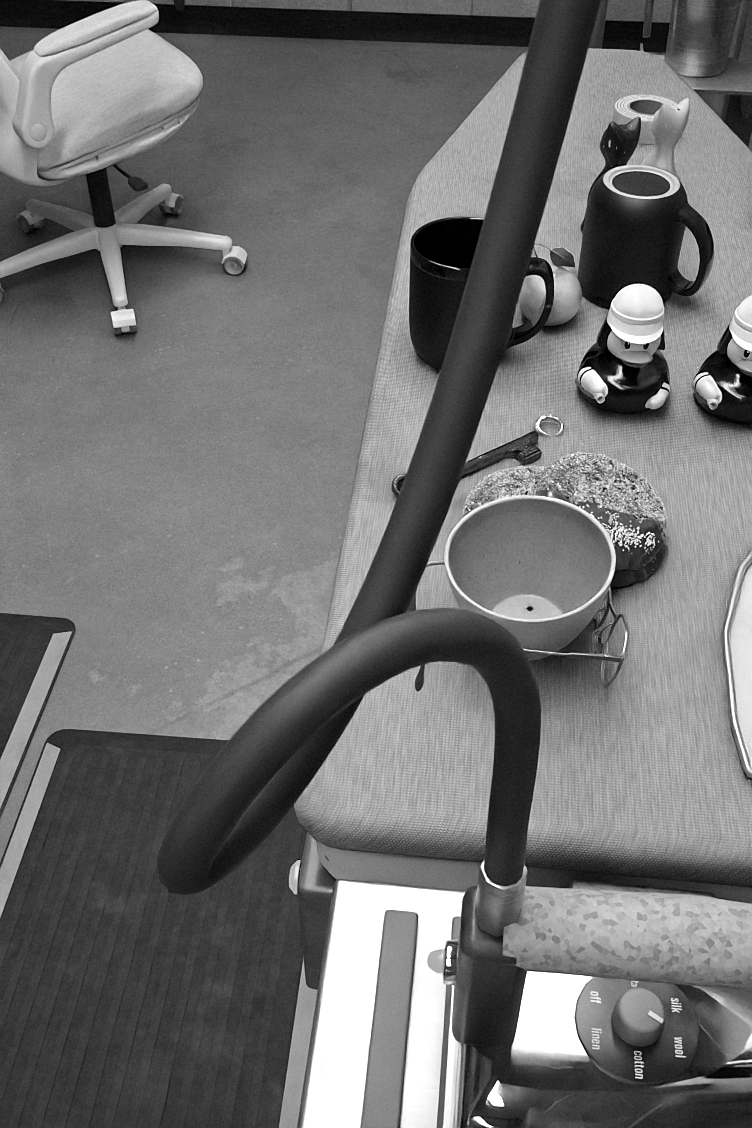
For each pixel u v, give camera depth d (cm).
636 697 70.5
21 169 235.8
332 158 330.9
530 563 74.8
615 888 64.4
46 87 222.4
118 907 158.8
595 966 44.5
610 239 98.2
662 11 381.5
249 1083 141.7
